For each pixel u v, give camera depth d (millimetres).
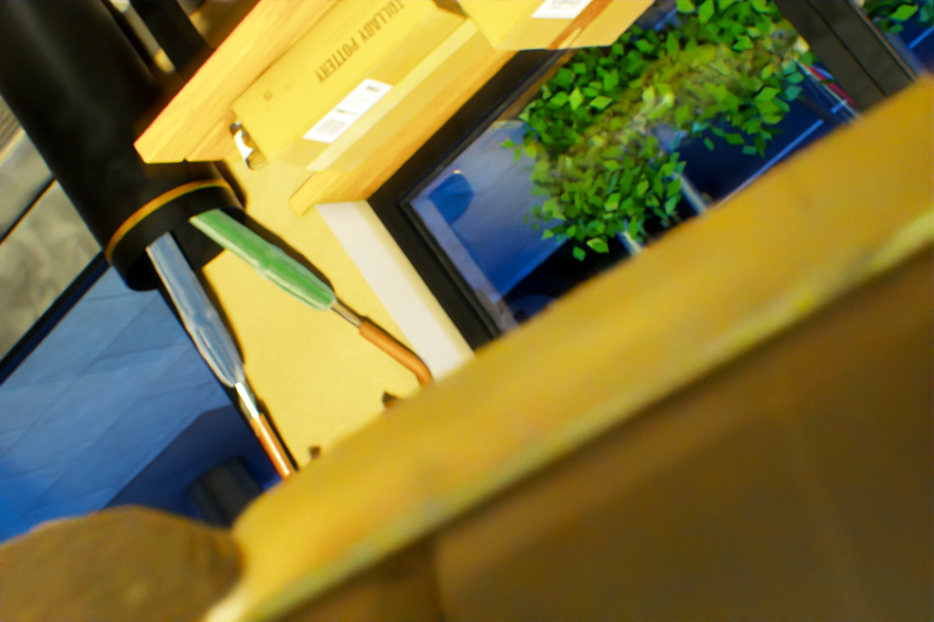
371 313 2310
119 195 2161
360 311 2319
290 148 1910
